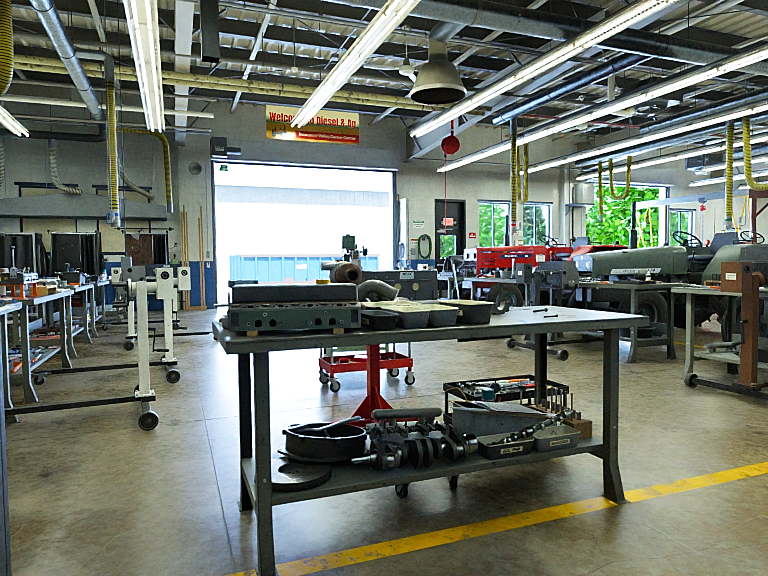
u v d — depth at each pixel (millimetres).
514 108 10765
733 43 9993
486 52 10745
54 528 2273
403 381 5036
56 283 6483
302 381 5083
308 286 1980
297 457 2229
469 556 2022
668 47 7581
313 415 3934
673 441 3284
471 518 2323
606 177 17990
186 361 6213
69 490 2659
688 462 2940
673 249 7620
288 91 9863
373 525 2270
